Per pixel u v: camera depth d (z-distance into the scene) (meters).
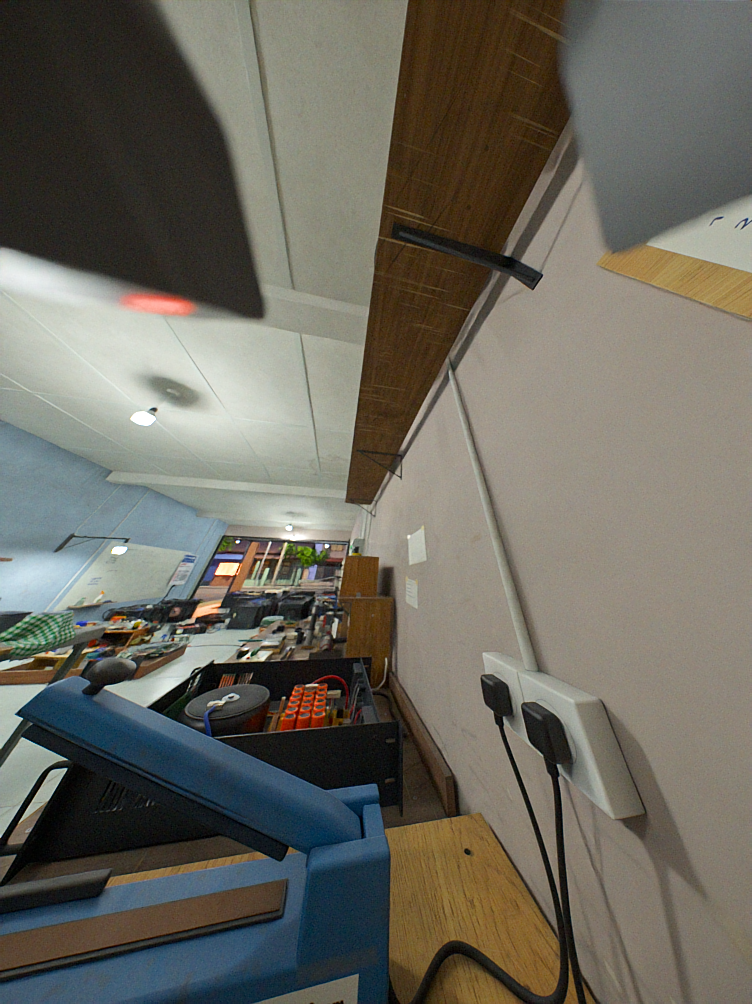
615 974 0.198
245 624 4.384
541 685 0.271
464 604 0.519
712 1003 0.154
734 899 0.153
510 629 0.377
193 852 0.350
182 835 0.365
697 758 0.177
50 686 0.254
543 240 0.470
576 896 0.234
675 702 0.192
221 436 2.682
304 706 0.593
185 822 0.372
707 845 0.166
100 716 0.246
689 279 0.223
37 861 0.331
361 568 1.177
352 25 0.659
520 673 0.303
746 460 0.178
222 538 7.366
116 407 2.238
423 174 0.467
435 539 0.745
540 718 0.241
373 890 0.203
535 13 0.331
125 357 1.707
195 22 0.659
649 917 0.186
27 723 1.212
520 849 0.298
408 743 0.587
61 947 0.182
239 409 2.229
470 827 0.336
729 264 0.198
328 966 0.180
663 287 0.243
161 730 0.254
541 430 0.387
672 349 0.235
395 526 1.361
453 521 0.643
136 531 4.302
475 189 0.483
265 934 0.192
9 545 2.686
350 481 2.023
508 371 0.510
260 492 4.027
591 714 0.231
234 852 0.351
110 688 2.107
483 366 0.629
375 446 1.461
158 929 0.192
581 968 0.220
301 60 0.705
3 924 0.195
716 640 0.177
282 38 0.677
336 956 0.183
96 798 0.370
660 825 0.188
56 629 1.247
